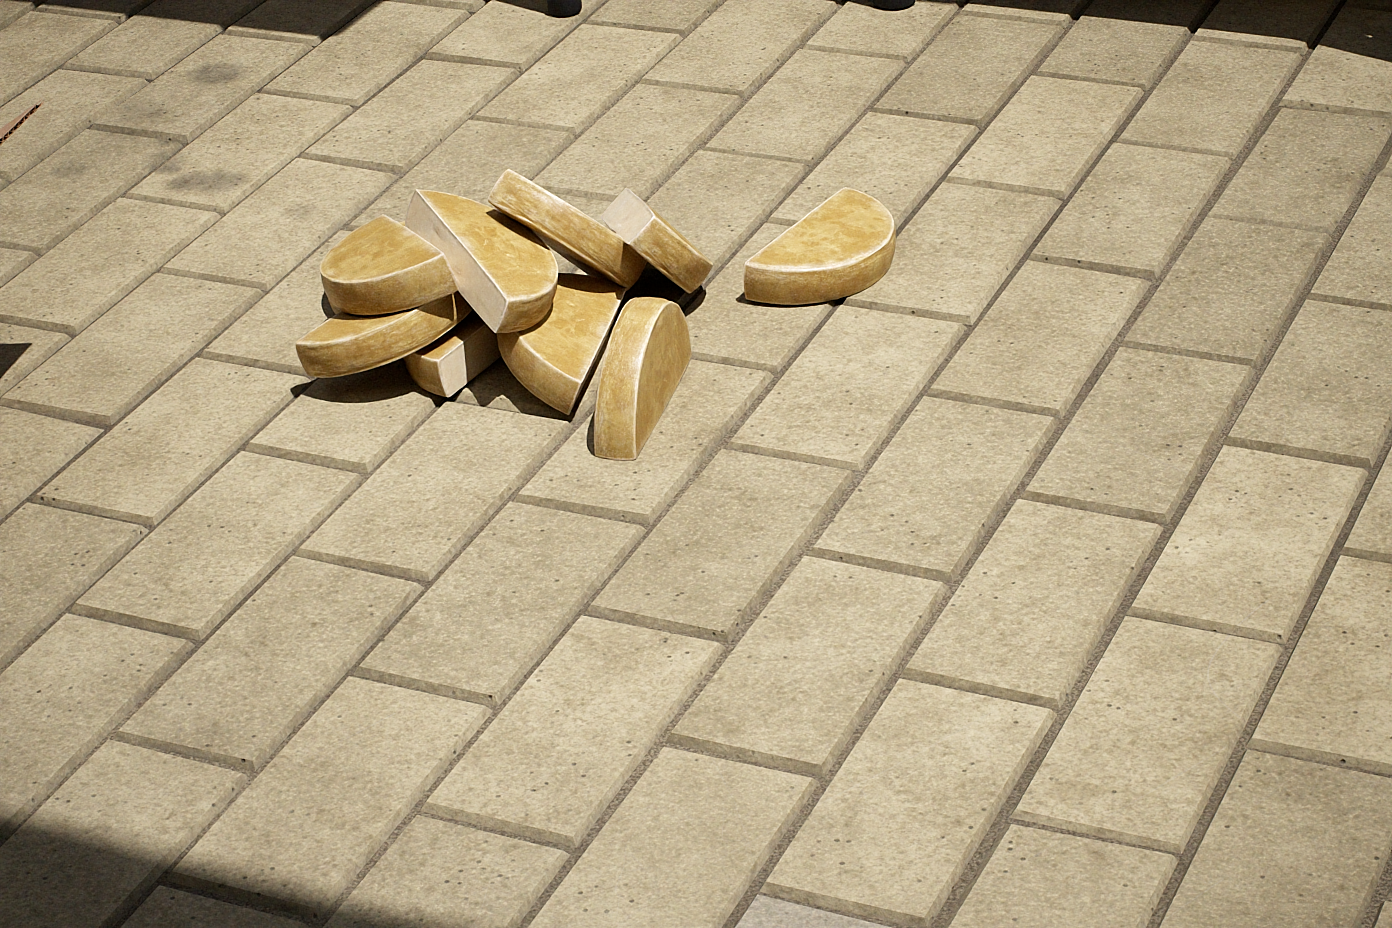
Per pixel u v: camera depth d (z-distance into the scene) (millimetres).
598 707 1677
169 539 1862
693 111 2353
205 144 2369
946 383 1958
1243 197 2162
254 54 2518
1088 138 2260
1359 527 1778
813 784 1608
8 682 1740
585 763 1633
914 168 2237
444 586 1795
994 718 1641
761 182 2236
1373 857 1517
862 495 1848
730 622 1739
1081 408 1920
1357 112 2274
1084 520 1807
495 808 1604
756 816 1584
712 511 1845
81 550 1859
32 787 1649
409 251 1981
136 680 1732
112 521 1886
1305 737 1606
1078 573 1758
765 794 1600
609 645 1729
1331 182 2172
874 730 1639
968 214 2166
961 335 2022
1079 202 2169
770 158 2278
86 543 1865
